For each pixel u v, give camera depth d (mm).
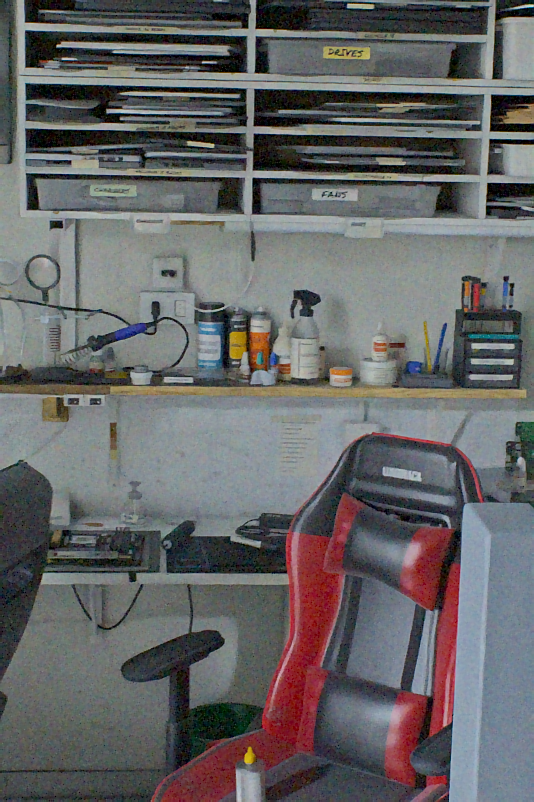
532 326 3606
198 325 3510
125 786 3756
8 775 3730
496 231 3219
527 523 493
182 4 3004
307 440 3621
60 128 3114
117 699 3721
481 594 488
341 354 3588
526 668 491
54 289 3513
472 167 3273
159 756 3757
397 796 2881
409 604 2994
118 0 2983
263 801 2811
